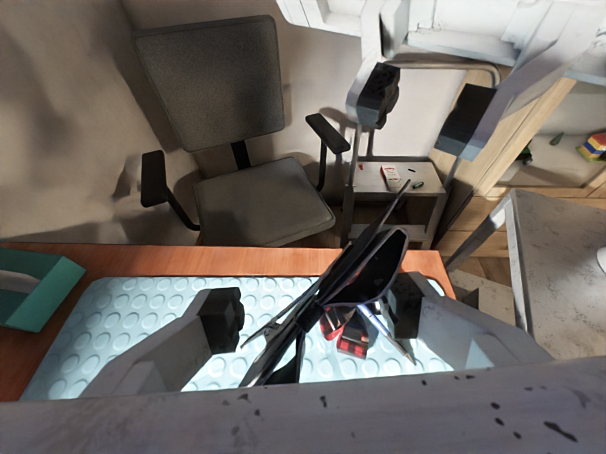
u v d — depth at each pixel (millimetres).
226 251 429
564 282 473
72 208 620
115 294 377
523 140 657
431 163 1052
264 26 704
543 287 467
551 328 419
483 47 94
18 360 322
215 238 786
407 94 964
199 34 659
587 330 415
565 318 429
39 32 533
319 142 1154
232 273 401
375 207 1484
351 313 339
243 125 899
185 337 71
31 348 332
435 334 73
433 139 1120
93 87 672
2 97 471
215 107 811
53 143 570
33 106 526
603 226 559
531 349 53
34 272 352
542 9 74
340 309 343
